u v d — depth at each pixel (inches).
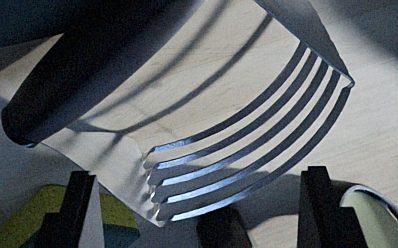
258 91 12.93
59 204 12.82
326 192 7.27
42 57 9.72
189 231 16.94
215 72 11.98
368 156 16.99
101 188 13.82
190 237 17.25
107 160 11.52
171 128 12.93
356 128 15.55
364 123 15.49
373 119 15.48
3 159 11.90
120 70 9.18
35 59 10.17
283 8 9.76
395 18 12.54
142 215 11.44
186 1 8.66
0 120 11.03
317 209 7.08
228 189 15.81
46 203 12.75
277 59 12.30
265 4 9.25
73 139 11.00
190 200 15.60
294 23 9.68
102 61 9.01
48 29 9.59
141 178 12.15
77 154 10.84
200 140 13.64
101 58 8.98
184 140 12.80
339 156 16.42
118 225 13.72
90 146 11.32
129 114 12.11
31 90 9.57
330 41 10.49
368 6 11.96
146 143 13.05
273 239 19.30
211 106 12.80
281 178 16.30
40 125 9.72
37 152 12.08
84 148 11.12
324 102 11.08
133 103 11.89
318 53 9.60
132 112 12.09
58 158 12.45
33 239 12.75
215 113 13.04
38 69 9.60
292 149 15.30
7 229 13.40
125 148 12.30
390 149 17.11
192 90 12.18
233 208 16.23
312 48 9.55
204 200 15.84
